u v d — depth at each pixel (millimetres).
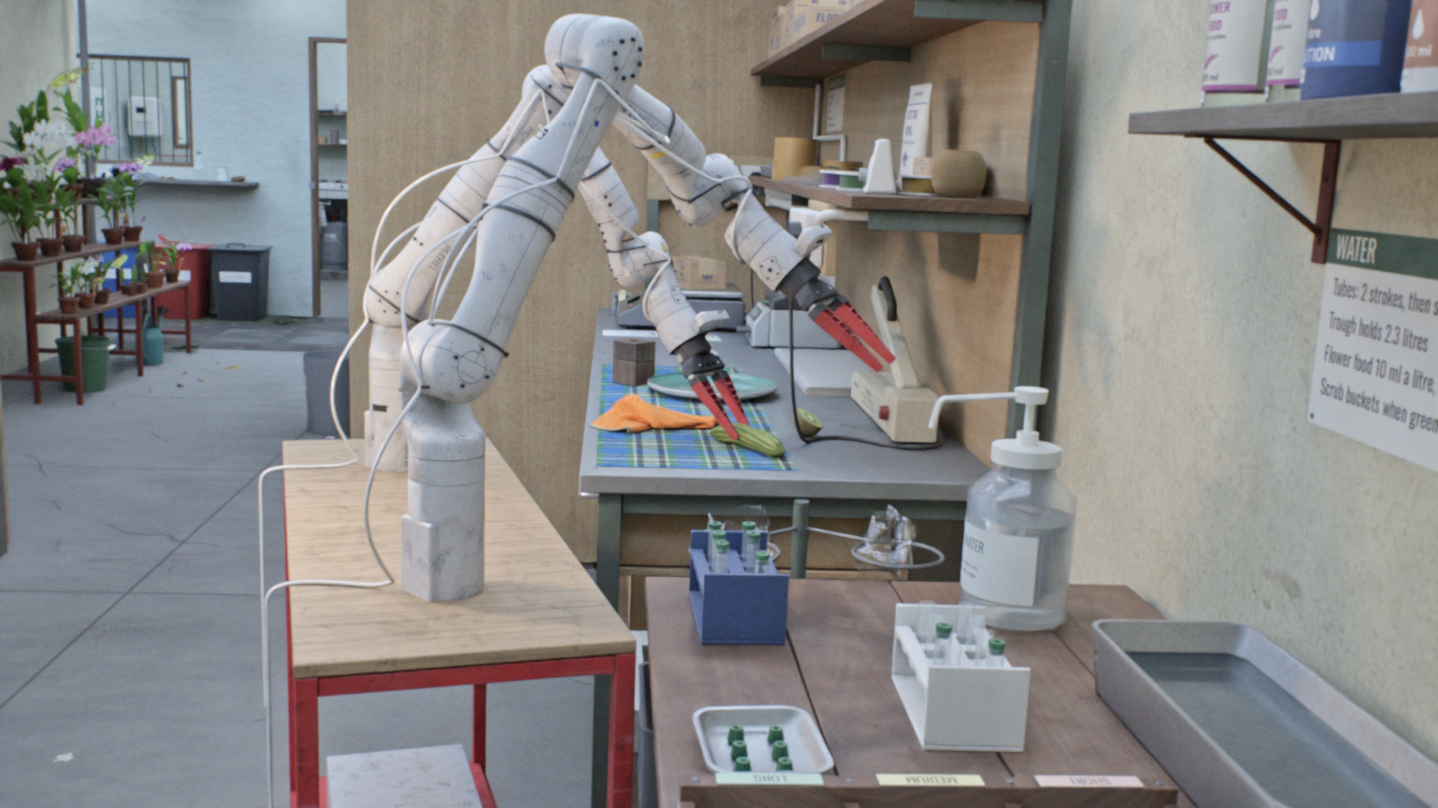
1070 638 1521
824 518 2129
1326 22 1055
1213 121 1179
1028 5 1970
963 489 2075
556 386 4251
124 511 4844
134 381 7382
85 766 2890
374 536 1871
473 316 1563
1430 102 865
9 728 3059
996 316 2174
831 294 1901
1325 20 1056
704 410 2571
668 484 2046
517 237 1583
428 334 1579
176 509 4896
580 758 3018
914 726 1259
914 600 1633
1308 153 1344
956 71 2472
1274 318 1405
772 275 1867
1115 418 1839
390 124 4070
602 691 2116
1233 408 1492
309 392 6214
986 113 2264
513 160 1606
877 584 1689
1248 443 1455
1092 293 1939
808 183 2801
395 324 2191
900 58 2856
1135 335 1776
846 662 1423
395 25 4017
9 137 7411
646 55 4076
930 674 1203
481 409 4251
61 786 2798
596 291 4202
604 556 2075
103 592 3985
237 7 9924
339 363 2200
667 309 2263
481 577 1652
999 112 2187
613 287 4203
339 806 2243
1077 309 2000
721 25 4073
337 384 6180
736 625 1456
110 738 3028
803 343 3434
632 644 1513
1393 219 1195
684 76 4095
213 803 2751
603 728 2128
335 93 13271
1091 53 1969
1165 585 1660
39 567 4190
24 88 7583
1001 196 2164
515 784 2883
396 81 4048
